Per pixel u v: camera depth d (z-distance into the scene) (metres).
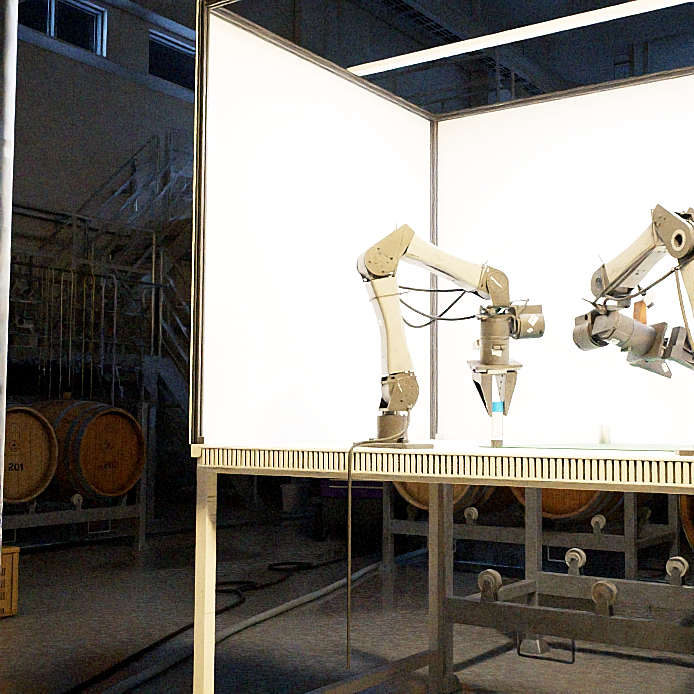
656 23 17.933
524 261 2.996
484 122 3.101
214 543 2.247
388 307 2.037
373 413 2.868
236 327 2.398
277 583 5.637
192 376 2.266
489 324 2.093
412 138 3.098
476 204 3.099
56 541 7.512
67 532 7.507
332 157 2.746
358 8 17.283
